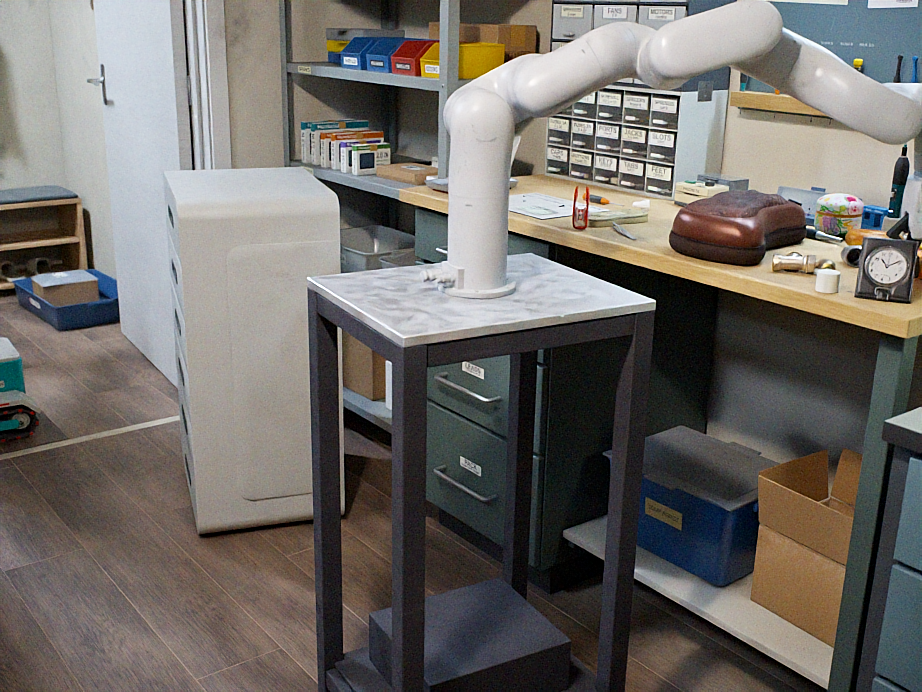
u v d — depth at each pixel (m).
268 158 3.316
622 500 1.734
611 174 2.622
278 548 2.644
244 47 3.172
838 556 1.920
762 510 2.050
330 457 1.817
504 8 2.977
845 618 1.734
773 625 2.039
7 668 2.152
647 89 2.396
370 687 1.876
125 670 2.153
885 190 2.151
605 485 2.447
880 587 1.542
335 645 1.935
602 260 2.246
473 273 1.637
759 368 2.484
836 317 1.602
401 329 1.474
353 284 1.703
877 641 1.562
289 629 2.305
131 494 2.915
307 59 3.309
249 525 2.687
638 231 2.064
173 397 3.630
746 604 2.110
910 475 1.453
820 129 2.245
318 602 1.917
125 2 3.535
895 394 1.591
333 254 2.531
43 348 4.106
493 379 2.370
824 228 2.024
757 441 2.527
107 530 2.716
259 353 2.546
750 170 2.406
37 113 4.971
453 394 2.507
